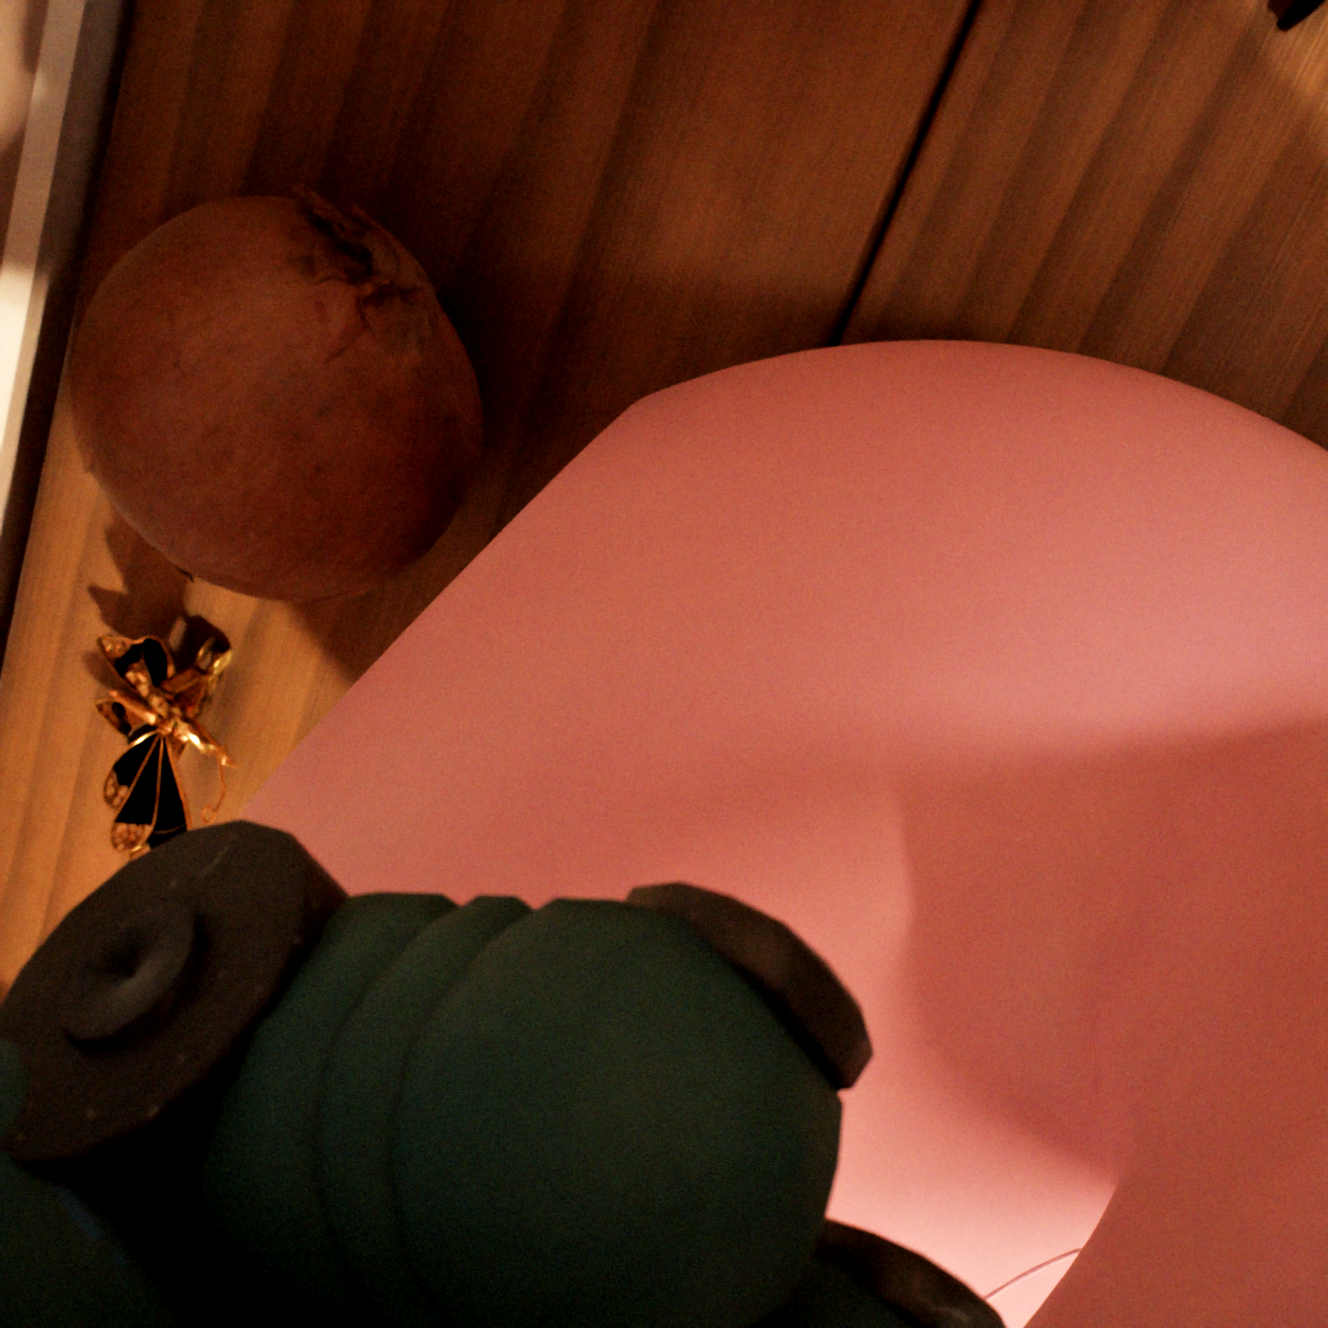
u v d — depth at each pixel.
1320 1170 0.130
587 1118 0.058
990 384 0.258
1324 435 0.337
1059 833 0.207
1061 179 0.340
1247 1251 0.126
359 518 0.351
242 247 0.345
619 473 0.256
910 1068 0.201
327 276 0.346
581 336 0.387
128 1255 0.068
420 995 0.064
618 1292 0.058
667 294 0.377
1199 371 0.342
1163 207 0.334
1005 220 0.346
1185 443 0.250
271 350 0.339
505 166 0.381
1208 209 0.332
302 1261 0.065
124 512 0.360
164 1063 0.067
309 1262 0.065
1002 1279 0.197
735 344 0.375
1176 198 0.333
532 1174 0.058
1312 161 0.323
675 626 0.229
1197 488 0.241
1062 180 0.340
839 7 0.345
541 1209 0.058
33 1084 0.070
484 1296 0.060
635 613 0.233
